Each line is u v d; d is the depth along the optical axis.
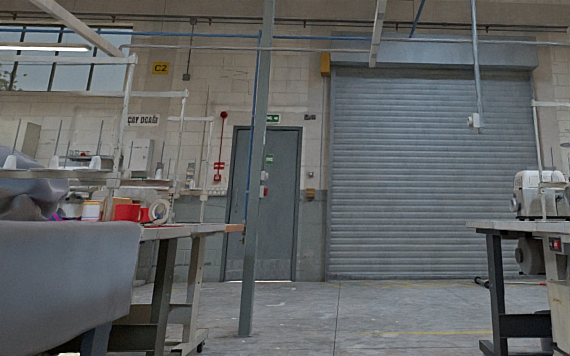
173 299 4.866
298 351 2.953
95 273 1.256
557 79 7.360
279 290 5.503
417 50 7.020
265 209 6.524
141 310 2.681
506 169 6.847
